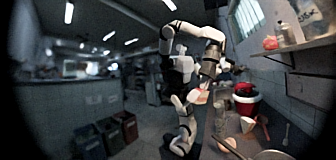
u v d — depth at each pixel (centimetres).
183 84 69.7
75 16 152.9
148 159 63.3
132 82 461.9
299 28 18.1
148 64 479.9
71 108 60.8
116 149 65.8
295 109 18.3
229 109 52.8
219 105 52.9
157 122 150.7
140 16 223.5
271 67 41.9
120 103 131.6
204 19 286.2
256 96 37.8
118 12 164.0
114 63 673.4
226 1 107.5
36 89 32.0
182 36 409.0
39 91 34.3
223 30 192.3
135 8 194.3
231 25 128.3
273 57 39.3
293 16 19.9
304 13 8.5
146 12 218.8
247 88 44.2
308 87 12.9
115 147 66.1
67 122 50.1
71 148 39.2
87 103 81.7
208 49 37.4
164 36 44.9
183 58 70.3
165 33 43.6
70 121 53.7
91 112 82.3
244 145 21.0
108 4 133.6
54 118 39.3
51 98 43.8
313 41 7.0
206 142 29.4
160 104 242.4
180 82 68.6
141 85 477.7
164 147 71.9
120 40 393.5
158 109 214.1
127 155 64.7
